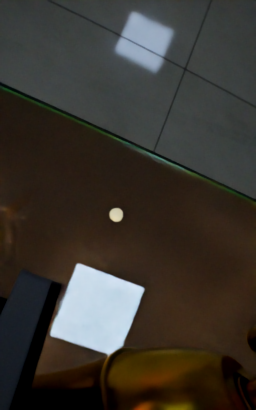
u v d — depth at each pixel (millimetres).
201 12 1535
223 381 71
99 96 1440
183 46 1517
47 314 68
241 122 1582
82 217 387
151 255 405
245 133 1587
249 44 1588
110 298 395
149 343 406
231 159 1573
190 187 414
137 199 400
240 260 430
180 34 1514
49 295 72
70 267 385
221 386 70
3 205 369
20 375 57
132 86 1469
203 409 67
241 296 431
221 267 425
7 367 57
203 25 1537
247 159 1591
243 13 1581
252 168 1597
